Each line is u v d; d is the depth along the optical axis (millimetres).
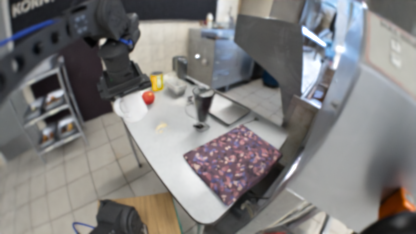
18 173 575
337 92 172
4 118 504
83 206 745
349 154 119
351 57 132
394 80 62
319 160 153
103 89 282
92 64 1320
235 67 2405
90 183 930
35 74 609
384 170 79
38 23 580
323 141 144
